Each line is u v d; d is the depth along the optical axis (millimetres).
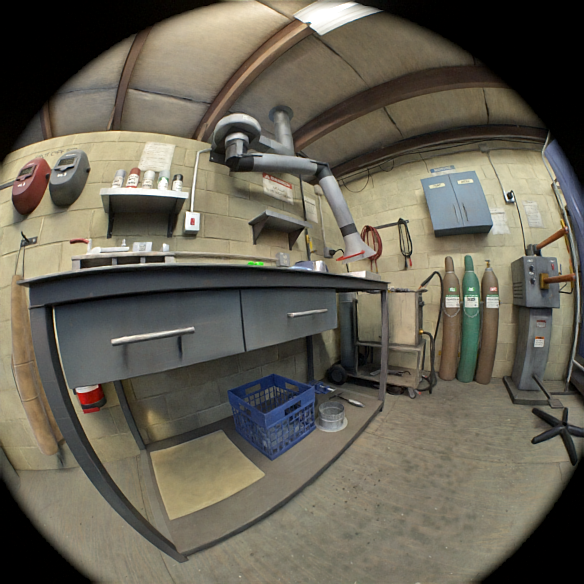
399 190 1534
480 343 1081
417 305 1154
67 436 137
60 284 153
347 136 1379
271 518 469
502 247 868
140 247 732
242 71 580
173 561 189
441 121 710
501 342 992
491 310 957
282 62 497
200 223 997
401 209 1582
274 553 306
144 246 746
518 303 729
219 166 1022
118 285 232
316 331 610
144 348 282
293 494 540
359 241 1314
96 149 405
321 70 561
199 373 1037
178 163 822
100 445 563
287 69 573
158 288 282
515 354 815
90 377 205
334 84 704
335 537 355
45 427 269
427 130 930
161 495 433
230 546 322
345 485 607
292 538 372
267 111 1078
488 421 628
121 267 220
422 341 1325
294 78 673
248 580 184
